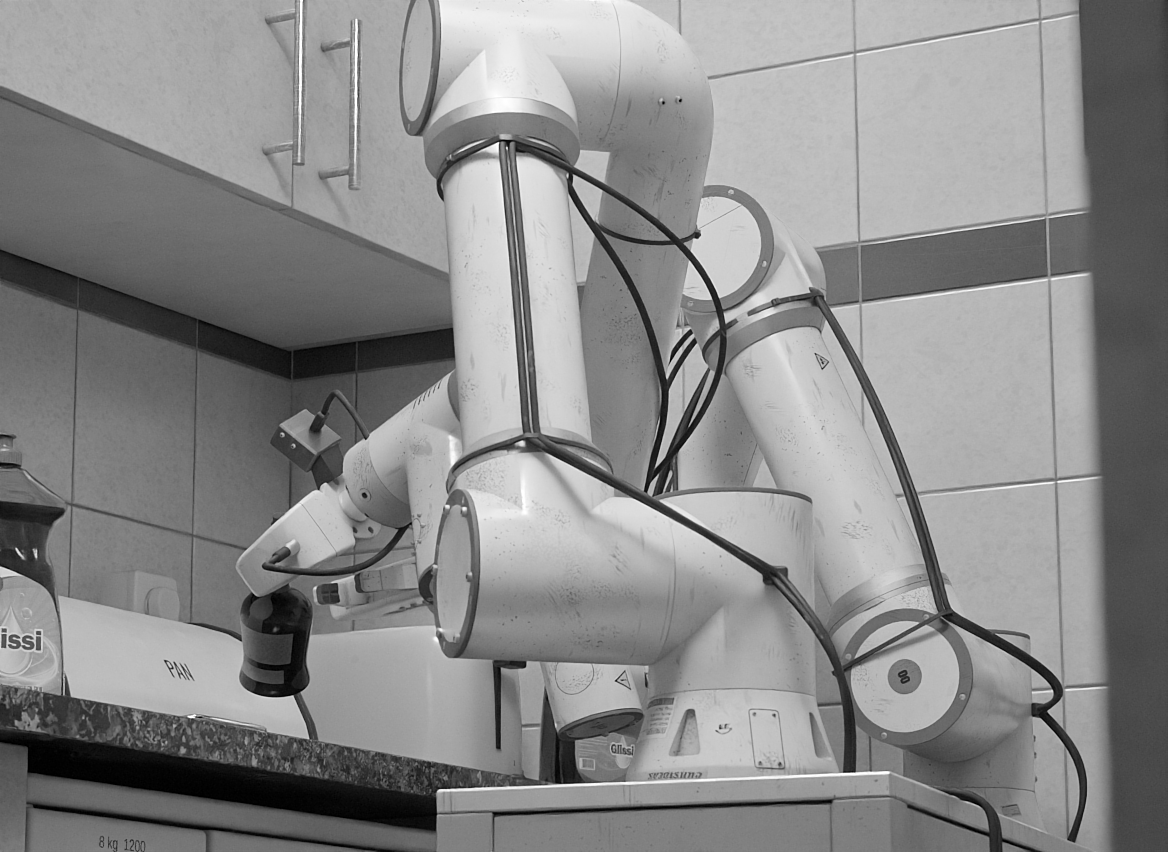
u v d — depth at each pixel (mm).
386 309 3451
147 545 3379
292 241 3187
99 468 3322
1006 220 3245
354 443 3587
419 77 2421
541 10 2413
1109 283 574
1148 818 552
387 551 2692
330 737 3241
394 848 2706
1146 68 578
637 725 3009
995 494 3195
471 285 2320
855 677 2762
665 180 2479
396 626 3514
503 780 2792
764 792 2083
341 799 2709
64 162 2926
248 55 3039
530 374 2245
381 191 3216
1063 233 3210
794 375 2855
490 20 2394
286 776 2533
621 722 2949
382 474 2669
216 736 2439
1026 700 2895
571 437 2249
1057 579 3147
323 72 3147
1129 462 566
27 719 2250
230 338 3548
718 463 3024
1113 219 576
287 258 3249
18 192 3019
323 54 3151
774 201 3379
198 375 3490
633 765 2242
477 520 2195
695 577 2222
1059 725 2900
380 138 3225
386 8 3261
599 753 3222
